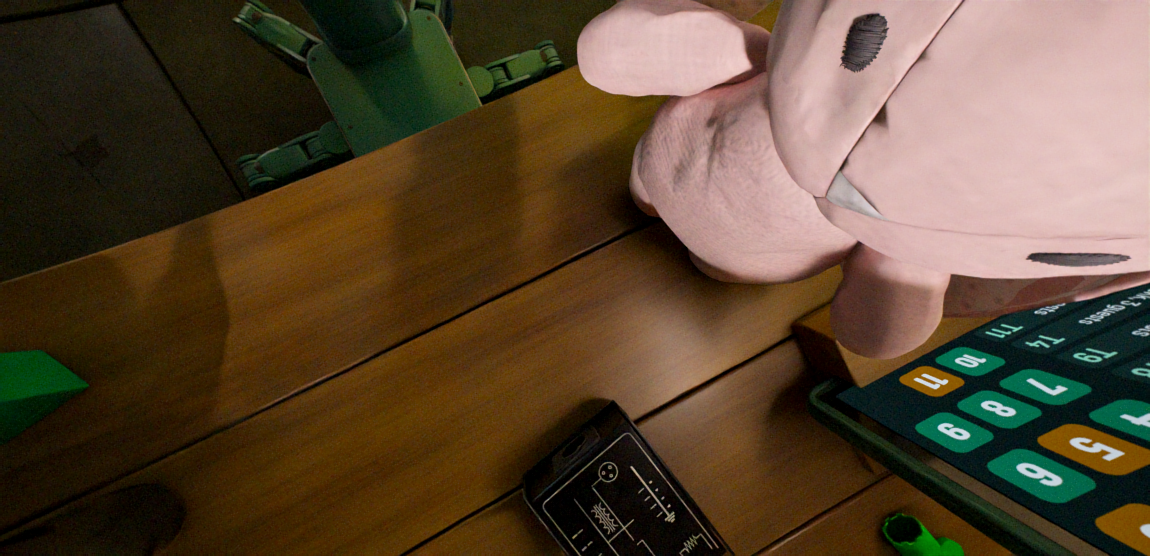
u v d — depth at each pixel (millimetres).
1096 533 178
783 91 105
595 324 285
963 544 313
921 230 98
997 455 210
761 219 161
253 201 261
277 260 262
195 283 257
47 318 249
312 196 265
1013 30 70
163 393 254
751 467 296
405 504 268
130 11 1124
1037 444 210
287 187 264
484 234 277
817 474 302
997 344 264
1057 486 193
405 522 268
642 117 292
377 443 266
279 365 261
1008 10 70
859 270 174
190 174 1128
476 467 273
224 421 257
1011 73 71
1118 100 67
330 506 263
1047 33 68
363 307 267
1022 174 77
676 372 291
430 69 942
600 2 1270
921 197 91
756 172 147
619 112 290
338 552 263
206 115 1135
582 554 237
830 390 279
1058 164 74
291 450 261
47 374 238
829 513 303
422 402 270
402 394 269
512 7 1237
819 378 300
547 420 280
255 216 261
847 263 186
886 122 87
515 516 276
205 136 1138
